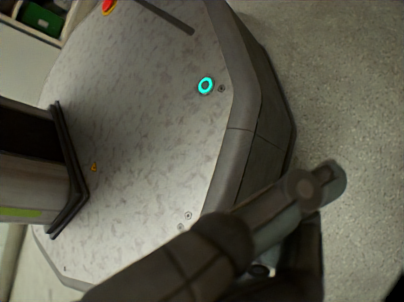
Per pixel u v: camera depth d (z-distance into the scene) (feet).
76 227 1.182
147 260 0.223
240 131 0.725
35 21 3.307
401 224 0.660
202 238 0.232
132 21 1.343
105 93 1.330
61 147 1.400
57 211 1.202
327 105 1.171
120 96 1.222
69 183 1.221
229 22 0.873
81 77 1.600
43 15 3.364
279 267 0.226
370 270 0.700
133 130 1.079
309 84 1.283
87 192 1.180
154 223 0.847
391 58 0.905
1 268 3.401
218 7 0.924
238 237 0.230
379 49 0.971
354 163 0.976
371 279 0.671
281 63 1.455
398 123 0.824
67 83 1.739
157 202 0.868
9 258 3.485
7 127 1.243
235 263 0.214
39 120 1.483
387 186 0.796
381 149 0.875
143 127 1.038
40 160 1.202
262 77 0.892
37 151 1.248
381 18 0.970
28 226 3.488
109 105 1.269
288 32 1.461
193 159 0.813
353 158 0.987
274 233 0.239
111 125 1.208
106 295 0.190
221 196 0.706
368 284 0.671
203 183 0.757
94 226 1.083
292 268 0.208
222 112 0.782
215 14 0.919
